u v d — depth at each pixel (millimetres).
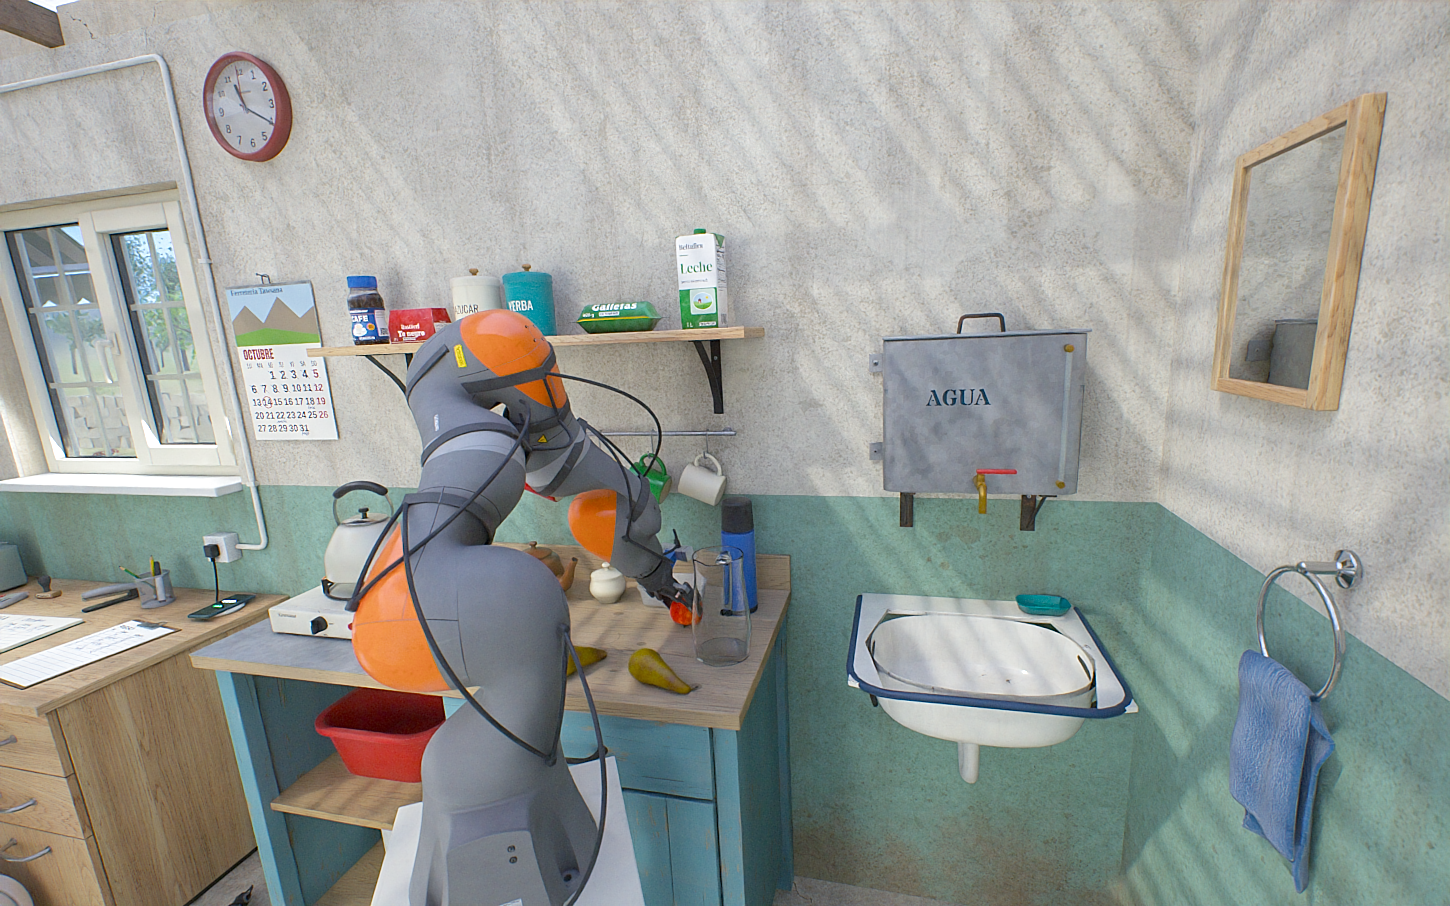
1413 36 668
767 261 1408
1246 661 858
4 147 1879
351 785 1517
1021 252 1281
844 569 1519
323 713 1559
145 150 1756
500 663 723
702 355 1384
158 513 2053
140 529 2090
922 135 1279
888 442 1241
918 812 1611
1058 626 1306
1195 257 1156
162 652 1643
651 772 1135
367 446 1789
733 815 1133
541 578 767
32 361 2151
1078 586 1394
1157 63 1160
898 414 1222
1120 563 1362
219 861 1796
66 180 1848
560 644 772
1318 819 807
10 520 2244
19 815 1544
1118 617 1388
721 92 1355
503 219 1540
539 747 776
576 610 1490
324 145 1616
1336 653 705
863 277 1365
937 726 1125
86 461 2177
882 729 1585
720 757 1113
